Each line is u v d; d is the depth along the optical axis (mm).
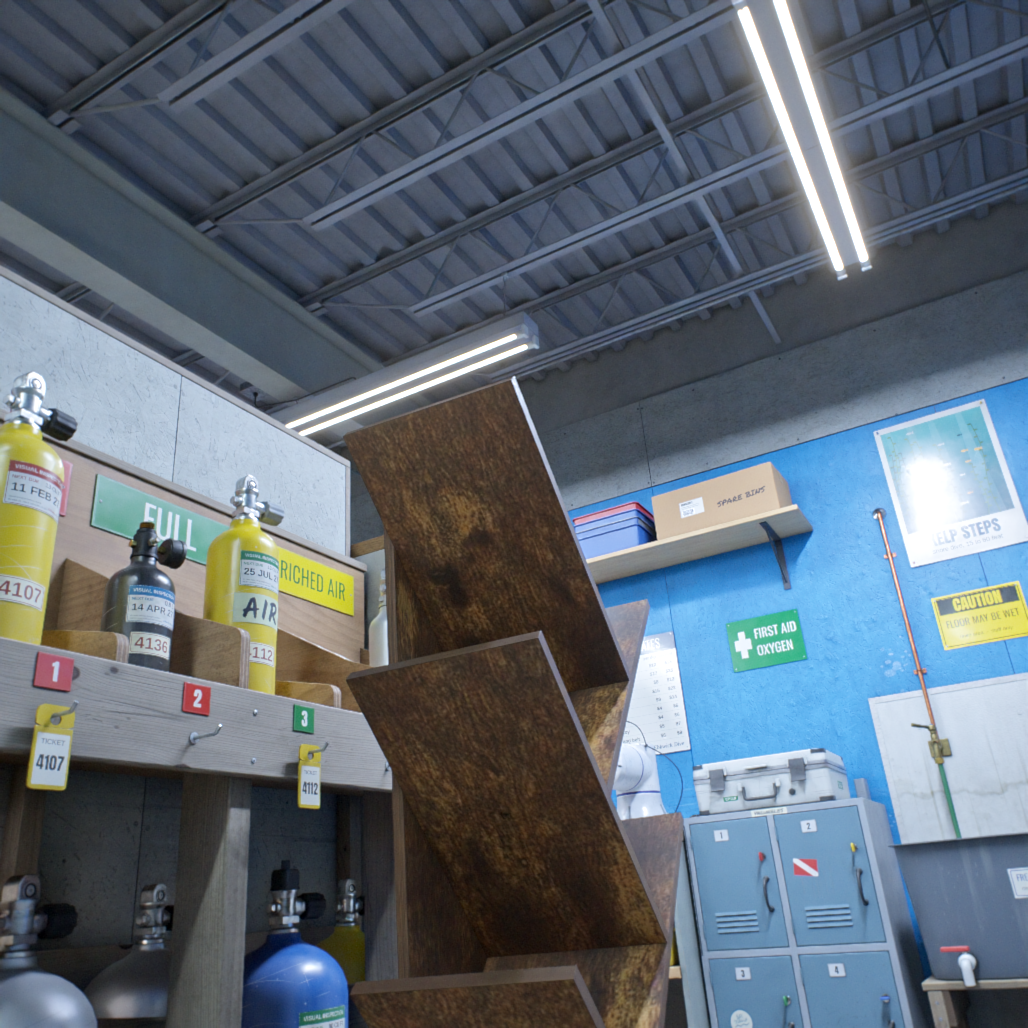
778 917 2883
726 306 4269
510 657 958
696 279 4077
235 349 3440
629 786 3097
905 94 2774
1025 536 3277
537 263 3376
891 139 3389
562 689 966
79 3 2621
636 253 3882
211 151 3203
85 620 1410
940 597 3361
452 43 2876
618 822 1022
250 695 1184
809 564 3649
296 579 1977
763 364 4041
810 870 2879
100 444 1681
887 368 3747
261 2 2511
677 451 4119
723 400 4084
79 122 3047
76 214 2994
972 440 3483
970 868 2562
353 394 3557
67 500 1519
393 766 1062
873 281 3934
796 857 2912
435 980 869
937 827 3129
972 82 3125
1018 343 3514
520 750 1006
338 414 3689
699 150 3319
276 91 2992
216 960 1063
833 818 2894
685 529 3682
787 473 3820
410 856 1056
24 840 1322
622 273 3892
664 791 3651
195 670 1249
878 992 2683
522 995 834
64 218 2945
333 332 4048
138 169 3253
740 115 3231
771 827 2979
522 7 2779
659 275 4031
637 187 3521
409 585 1219
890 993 2667
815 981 2774
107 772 1463
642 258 3849
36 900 983
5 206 2690
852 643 3468
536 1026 847
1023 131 3351
